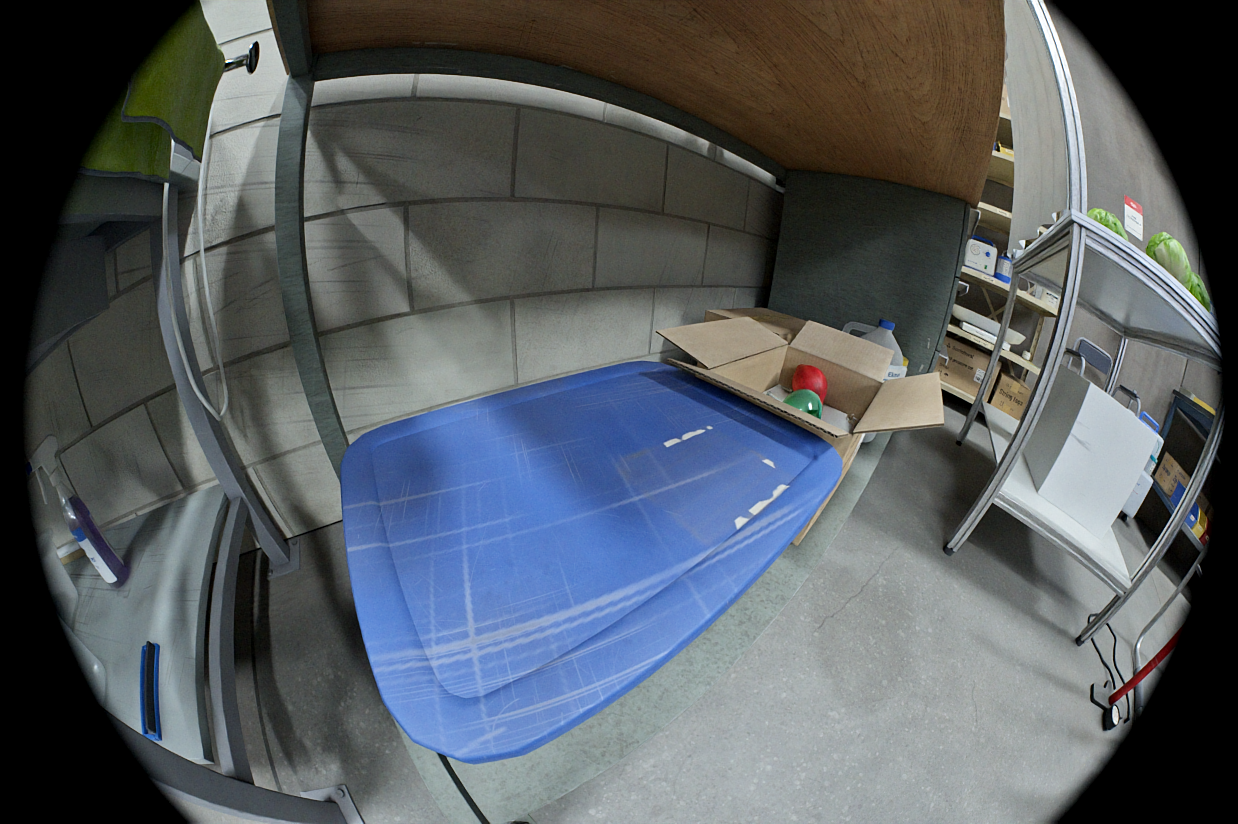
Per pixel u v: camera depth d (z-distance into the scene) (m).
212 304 0.255
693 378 0.422
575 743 0.206
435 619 0.136
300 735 0.175
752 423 0.337
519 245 0.599
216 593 0.181
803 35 0.202
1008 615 0.343
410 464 0.240
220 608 0.169
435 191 0.449
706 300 1.034
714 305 1.071
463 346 0.619
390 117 0.326
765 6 0.166
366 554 0.157
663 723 0.228
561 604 0.156
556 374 0.801
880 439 0.714
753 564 0.180
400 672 0.104
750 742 0.293
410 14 0.152
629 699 0.251
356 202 0.370
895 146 0.420
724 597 0.161
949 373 1.379
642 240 0.778
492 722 0.095
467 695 0.105
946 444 1.023
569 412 0.332
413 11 0.148
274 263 0.317
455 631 0.133
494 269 0.591
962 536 0.514
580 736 0.213
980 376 1.222
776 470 0.268
